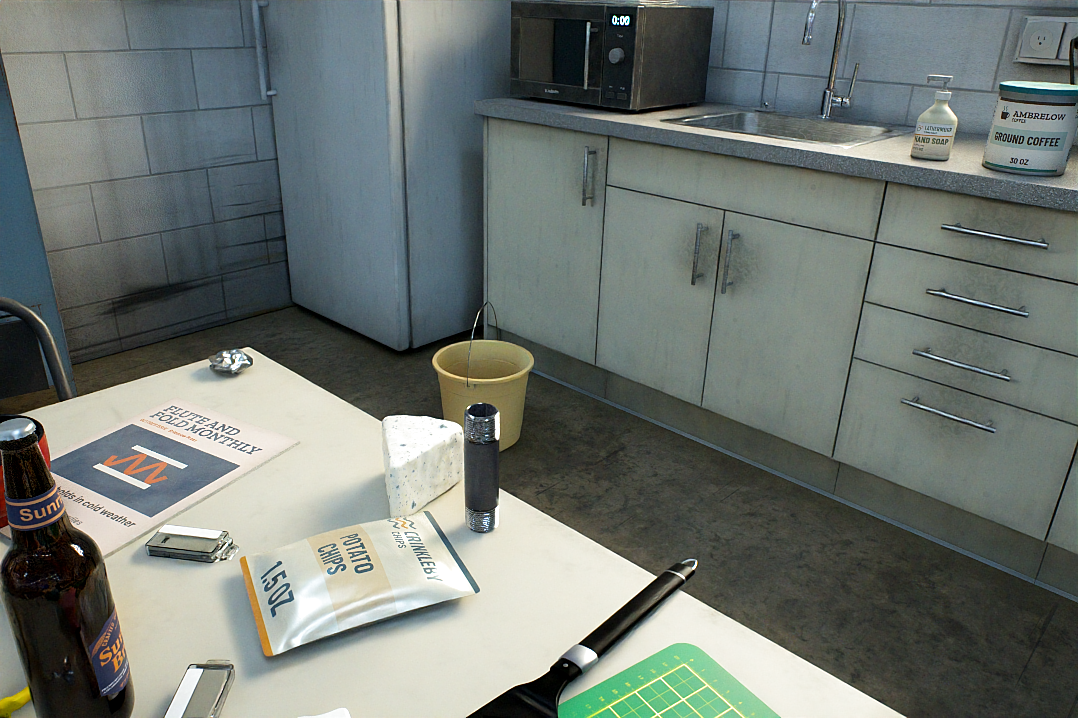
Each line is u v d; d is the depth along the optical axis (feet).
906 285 6.064
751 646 2.192
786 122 7.912
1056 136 5.329
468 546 2.556
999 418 5.874
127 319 9.633
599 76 7.802
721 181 6.879
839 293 6.440
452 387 7.446
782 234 6.633
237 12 9.507
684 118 7.530
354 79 8.713
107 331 9.505
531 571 2.454
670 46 7.810
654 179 7.337
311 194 9.927
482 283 10.252
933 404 6.174
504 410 7.540
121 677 1.844
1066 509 5.736
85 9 8.379
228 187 10.056
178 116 9.369
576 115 7.587
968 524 6.466
